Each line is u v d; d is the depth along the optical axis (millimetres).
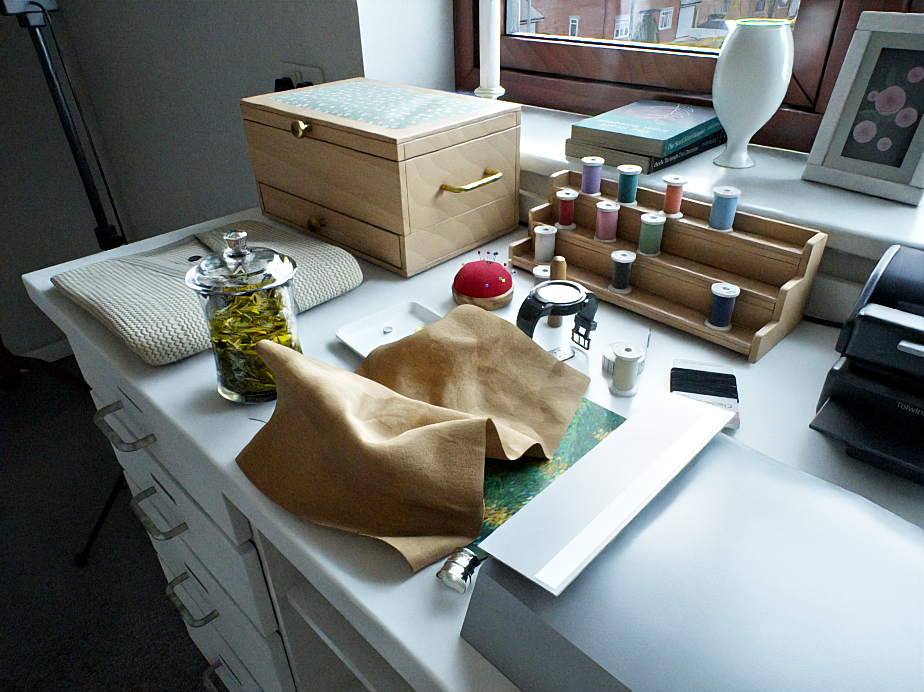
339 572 439
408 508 472
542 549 369
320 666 847
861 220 670
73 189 2202
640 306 711
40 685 1315
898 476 505
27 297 2221
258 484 510
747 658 320
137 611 1453
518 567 359
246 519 677
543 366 609
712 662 321
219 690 1295
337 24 1117
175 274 752
